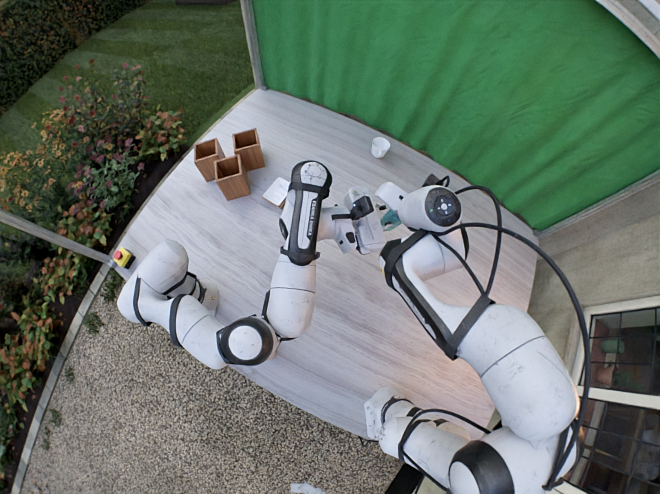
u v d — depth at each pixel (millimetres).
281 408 1501
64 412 1183
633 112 377
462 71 665
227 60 2492
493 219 1072
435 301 341
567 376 182
